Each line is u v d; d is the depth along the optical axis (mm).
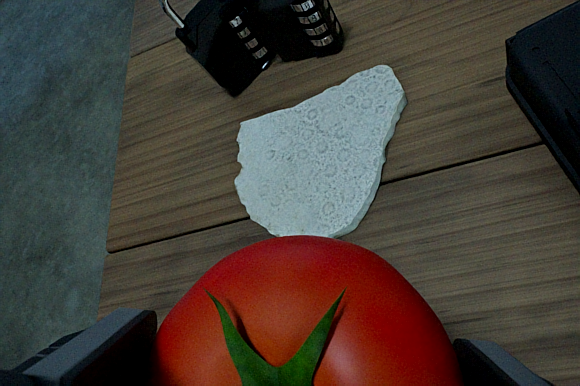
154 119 317
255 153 258
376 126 232
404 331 74
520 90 207
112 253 291
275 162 250
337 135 240
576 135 175
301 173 240
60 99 1776
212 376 75
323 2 245
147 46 353
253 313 77
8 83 1991
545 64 192
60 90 1800
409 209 217
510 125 212
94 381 67
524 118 211
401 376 71
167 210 280
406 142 231
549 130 194
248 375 75
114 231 292
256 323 76
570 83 184
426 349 74
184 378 76
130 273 273
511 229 195
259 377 75
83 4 1984
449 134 223
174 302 252
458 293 194
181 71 325
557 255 184
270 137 258
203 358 76
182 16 349
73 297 1349
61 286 1387
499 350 87
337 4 287
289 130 254
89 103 1687
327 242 87
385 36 262
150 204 288
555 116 183
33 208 1587
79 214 1477
